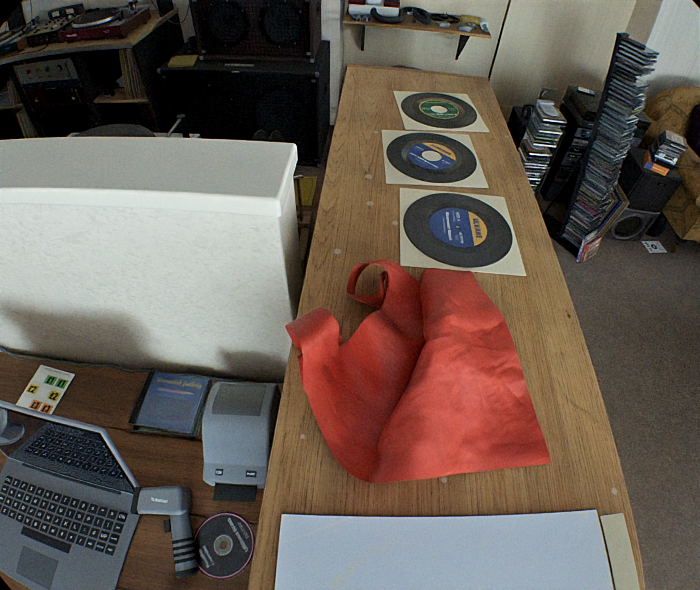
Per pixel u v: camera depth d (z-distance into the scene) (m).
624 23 2.492
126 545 0.639
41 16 2.310
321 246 0.567
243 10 2.011
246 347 0.785
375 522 0.347
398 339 0.426
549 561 0.329
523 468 0.386
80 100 2.205
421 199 0.642
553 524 0.350
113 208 0.505
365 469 0.362
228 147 0.538
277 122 2.496
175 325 0.735
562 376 0.454
